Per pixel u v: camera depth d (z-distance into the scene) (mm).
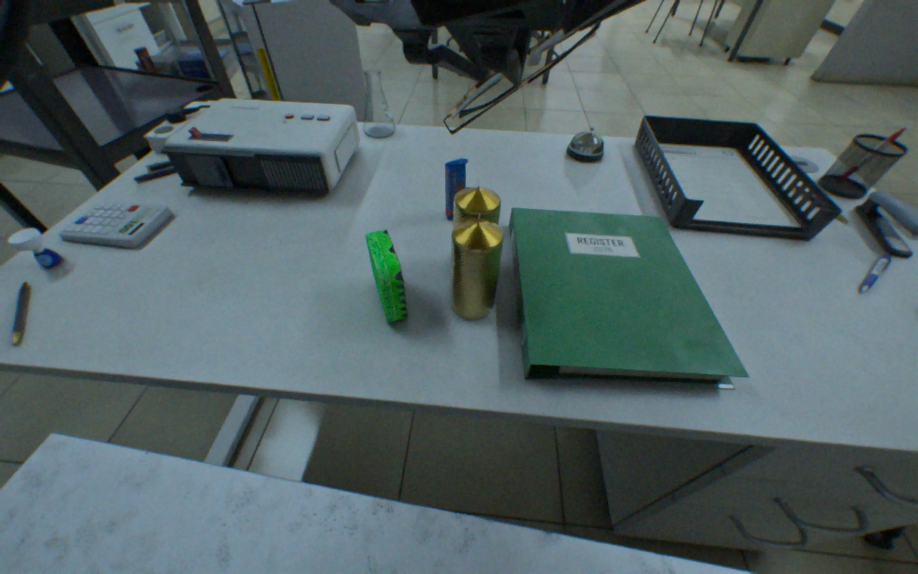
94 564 357
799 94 3145
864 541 988
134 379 473
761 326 535
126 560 359
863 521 615
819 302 568
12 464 1087
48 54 2868
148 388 1254
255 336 511
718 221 687
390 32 4255
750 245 656
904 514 635
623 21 4756
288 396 467
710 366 451
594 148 825
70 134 931
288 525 381
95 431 1155
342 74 1735
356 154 855
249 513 387
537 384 468
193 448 1125
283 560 361
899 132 712
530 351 456
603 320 492
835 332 530
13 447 1119
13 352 488
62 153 986
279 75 1585
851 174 756
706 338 480
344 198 736
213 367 478
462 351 499
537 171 815
